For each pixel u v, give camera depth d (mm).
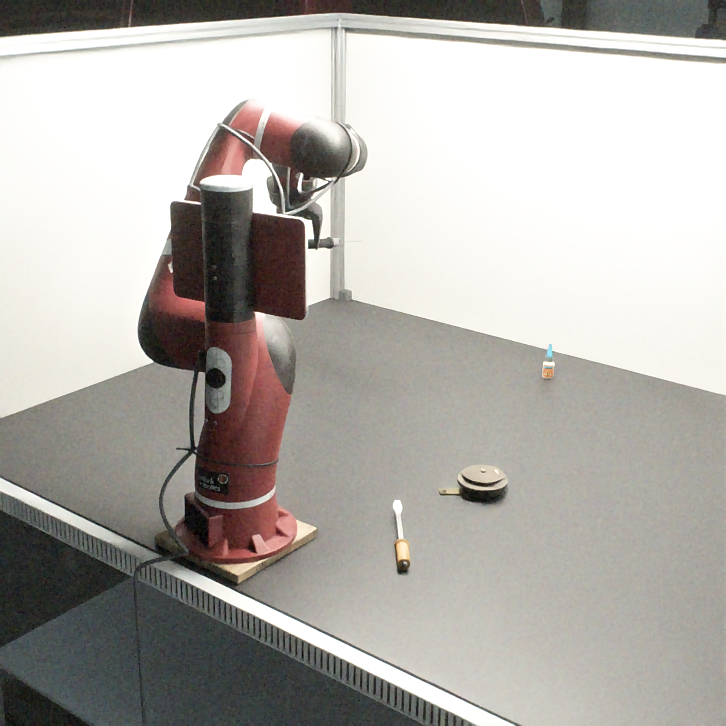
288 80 2898
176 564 1884
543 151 2724
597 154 2639
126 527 1991
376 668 1628
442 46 2820
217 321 1774
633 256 2652
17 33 5248
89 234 2498
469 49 2774
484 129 2809
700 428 2426
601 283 2723
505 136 2778
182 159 2668
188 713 2347
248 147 2042
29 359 2445
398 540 1915
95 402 2508
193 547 1877
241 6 4209
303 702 2386
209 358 1800
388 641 1685
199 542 1891
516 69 2710
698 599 1804
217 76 2697
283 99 2899
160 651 2545
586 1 9878
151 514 2036
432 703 1558
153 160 2597
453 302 3011
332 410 2486
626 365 2741
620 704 1556
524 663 1639
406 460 2258
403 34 2881
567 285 2783
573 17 9879
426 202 2978
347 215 3157
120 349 2648
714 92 2431
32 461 2229
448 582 1839
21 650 2541
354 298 3224
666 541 1974
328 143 2019
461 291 2986
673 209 2560
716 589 1832
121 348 2650
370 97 2999
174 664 2501
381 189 3059
